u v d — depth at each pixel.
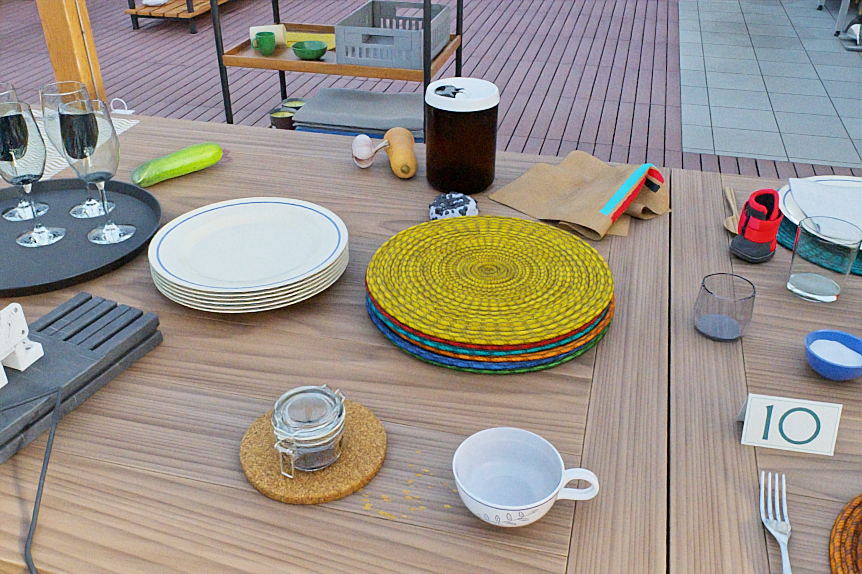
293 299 1.032
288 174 1.419
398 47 2.612
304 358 0.959
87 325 0.956
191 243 1.121
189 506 0.761
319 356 0.962
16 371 0.862
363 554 0.713
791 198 1.276
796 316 1.037
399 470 0.801
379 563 0.705
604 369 0.941
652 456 0.818
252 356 0.962
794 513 0.754
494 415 0.872
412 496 0.772
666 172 1.428
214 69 4.483
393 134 1.440
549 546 0.721
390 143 1.429
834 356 0.927
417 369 0.941
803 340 0.991
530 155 1.494
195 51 4.792
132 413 0.874
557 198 1.332
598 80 4.321
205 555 0.712
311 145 1.535
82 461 0.811
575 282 1.011
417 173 1.423
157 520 0.746
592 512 0.755
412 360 0.956
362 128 2.848
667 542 0.743
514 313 0.952
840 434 0.847
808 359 0.924
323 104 2.986
